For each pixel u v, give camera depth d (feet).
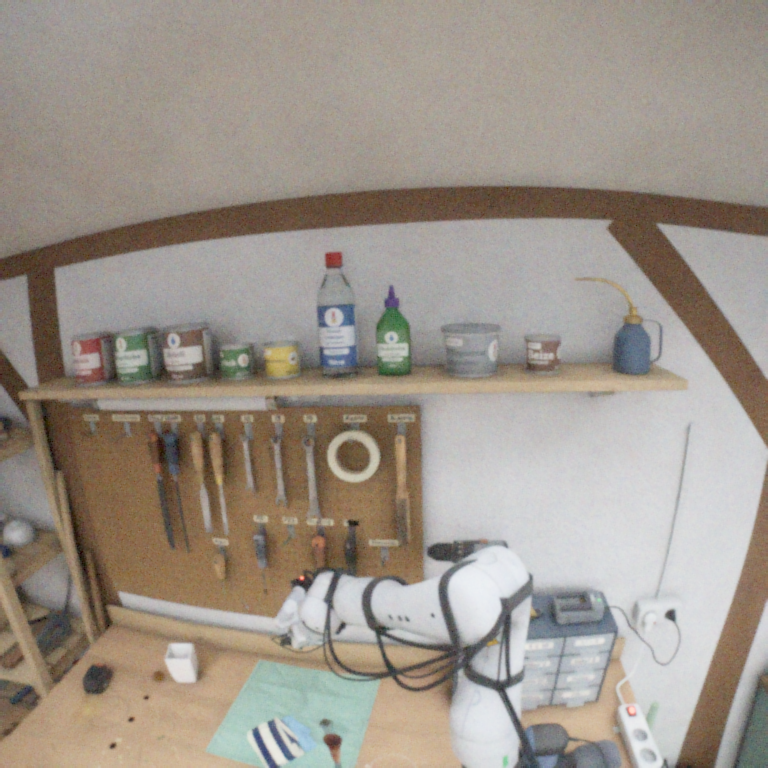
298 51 2.212
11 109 2.345
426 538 3.763
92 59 2.110
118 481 3.953
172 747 2.944
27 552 3.815
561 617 3.231
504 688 1.561
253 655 4.142
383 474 3.597
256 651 4.161
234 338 3.586
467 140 2.770
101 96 2.343
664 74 2.091
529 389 2.776
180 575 4.099
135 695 3.436
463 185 3.123
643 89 2.209
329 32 2.103
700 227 2.942
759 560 3.444
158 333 3.659
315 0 1.919
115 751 2.847
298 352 3.209
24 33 1.970
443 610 1.527
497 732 1.559
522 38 2.059
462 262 3.257
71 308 3.720
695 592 3.596
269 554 3.896
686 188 2.833
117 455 3.889
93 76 2.208
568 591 3.729
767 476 3.272
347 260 3.352
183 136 2.729
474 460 3.567
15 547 3.879
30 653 3.401
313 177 3.112
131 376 3.229
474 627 1.460
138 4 1.868
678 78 2.095
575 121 2.523
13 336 3.882
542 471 3.521
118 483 3.958
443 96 2.480
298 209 3.303
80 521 4.242
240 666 3.975
